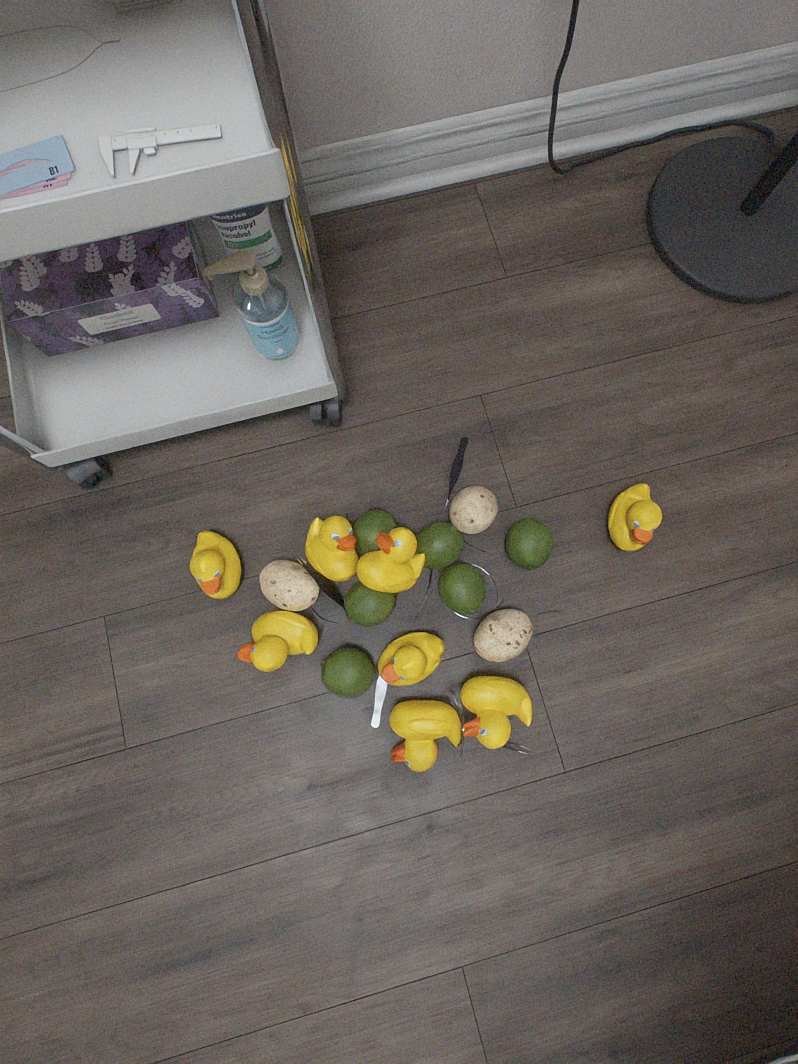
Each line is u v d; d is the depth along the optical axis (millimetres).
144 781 745
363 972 702
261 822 736
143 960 703
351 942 709
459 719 729
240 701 766
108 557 805
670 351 876
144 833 732
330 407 800
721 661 781
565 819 739
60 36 461
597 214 925
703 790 748
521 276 900
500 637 720
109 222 413
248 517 818
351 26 693
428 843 732
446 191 931
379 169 890
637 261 907
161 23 464
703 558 810
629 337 880
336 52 717
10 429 843
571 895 721
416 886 722
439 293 894
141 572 801
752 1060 686
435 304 889
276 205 826
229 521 817
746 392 863
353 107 794
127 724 759
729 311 891
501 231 917
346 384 861
